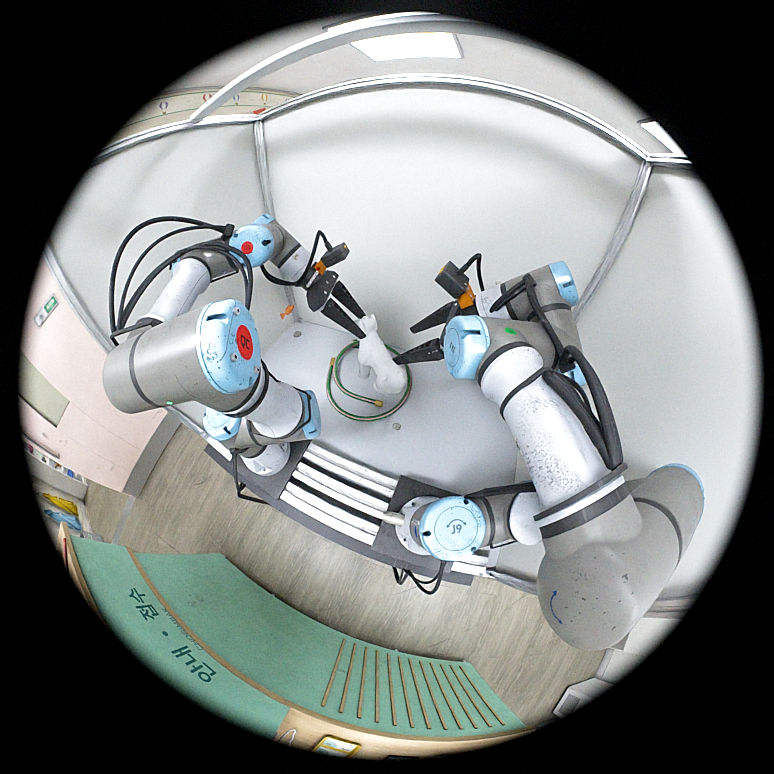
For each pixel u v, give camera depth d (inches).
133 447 31.34
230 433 11.30
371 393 24.97
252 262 8.44
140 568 8.19
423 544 8.78
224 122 5.38
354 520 15.51
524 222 11.99
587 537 2.24
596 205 7.56
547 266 7.58
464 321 6.79
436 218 14.83
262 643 12.15
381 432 22.16
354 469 18.19
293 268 12.49
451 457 20.82
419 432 22.37
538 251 13.26
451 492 17.05
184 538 30.43
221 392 4.97
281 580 31.02
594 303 12.58
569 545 2.47
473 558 13.62
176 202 7.68
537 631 21.51
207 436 19.56
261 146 10.57
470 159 9.67
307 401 13.02
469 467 20.20
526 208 11.01
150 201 5.38
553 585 2.27
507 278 16.54
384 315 26.03
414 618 28.20
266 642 12.78
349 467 18.28
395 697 8.33
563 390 4.12
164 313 5.34
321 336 30.39
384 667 15.66
